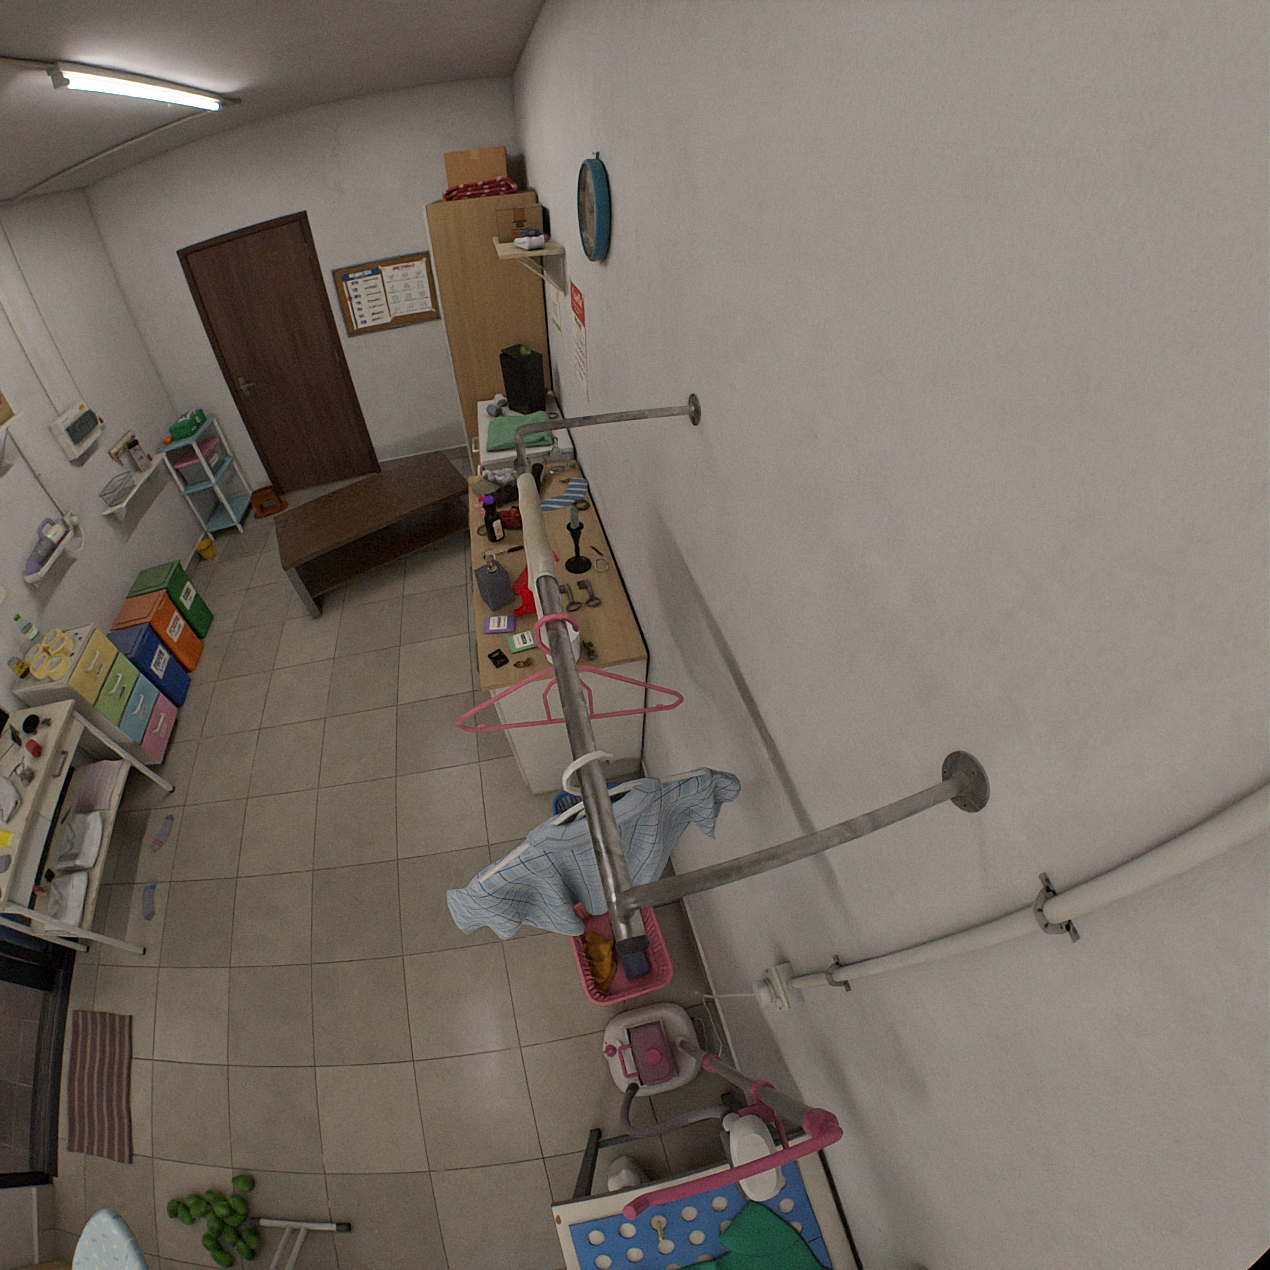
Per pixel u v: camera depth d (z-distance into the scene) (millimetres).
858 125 293
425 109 2165
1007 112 180
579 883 736
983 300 258
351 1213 959
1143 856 195
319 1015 1435
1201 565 165
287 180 2220
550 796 2100
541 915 759
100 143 1173
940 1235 331
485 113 2273
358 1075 1304
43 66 446
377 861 1877
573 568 1784
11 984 1193
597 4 695
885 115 264
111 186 1775
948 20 175
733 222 533
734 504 747
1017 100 170
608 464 1649
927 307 307
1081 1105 211
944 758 390
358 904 1748
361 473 3911
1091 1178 178
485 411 2635
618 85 739
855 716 526
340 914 1713
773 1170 395
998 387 270
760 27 336
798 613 619
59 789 1313
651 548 1302
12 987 1185
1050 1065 249
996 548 306
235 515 3434
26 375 1572
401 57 1474
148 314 2448
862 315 379
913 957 415
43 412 1721
